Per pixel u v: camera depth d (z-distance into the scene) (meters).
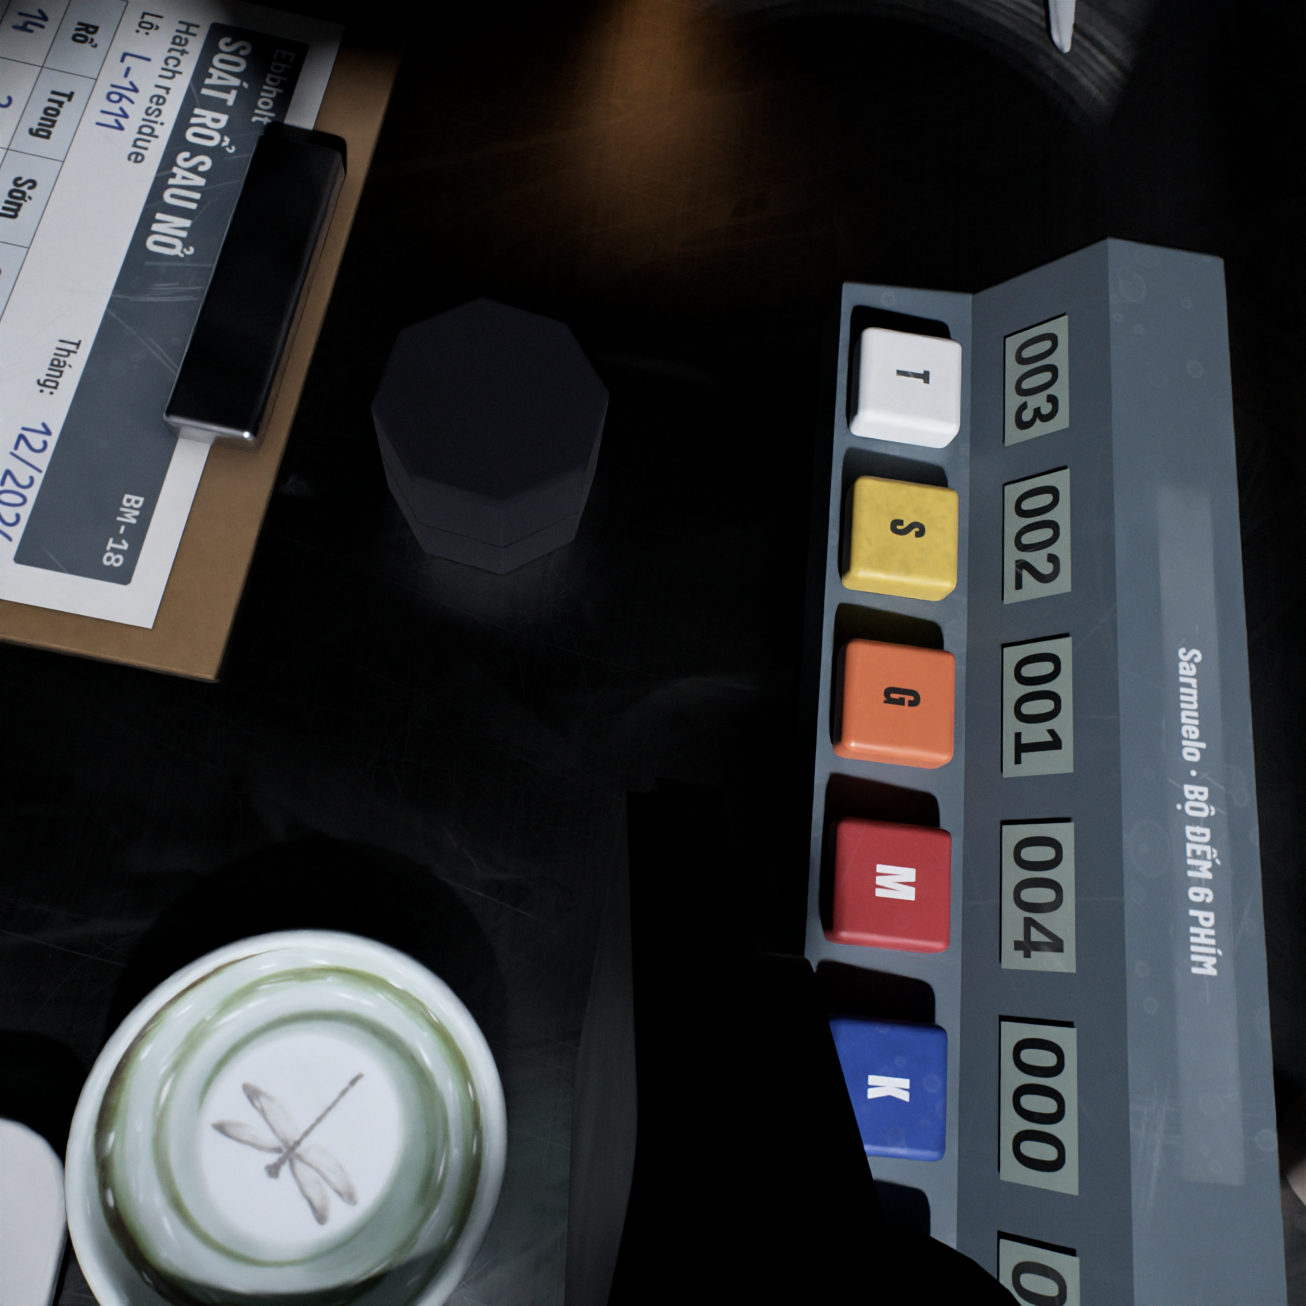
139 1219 0.247
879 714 0.273
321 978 0.266
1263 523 0.348
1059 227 0.371
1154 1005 0.238
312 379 0.323
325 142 0.343
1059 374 0.293
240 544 0.304
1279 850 0.318
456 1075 0.262
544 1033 0.281
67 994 0.270
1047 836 0.260
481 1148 0.253
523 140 0.355
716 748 0.307
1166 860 0.248
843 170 0.367
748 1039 0.056
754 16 0.381
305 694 0.298
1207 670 0.262
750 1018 0.057
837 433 0.309
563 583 0.315
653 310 0.344
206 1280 0.247
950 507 0.291
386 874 0.287
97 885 0.278
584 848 0.295
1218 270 0.296
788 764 0.308
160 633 0.295
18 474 0.301
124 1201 0.247
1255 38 0.406
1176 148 0.387
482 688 0.304
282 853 0.286
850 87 0.377
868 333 0.304
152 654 0.293
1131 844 0.248
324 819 0.289
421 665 0.304
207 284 0.324
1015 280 0.313
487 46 0.364
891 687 0.275
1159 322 0.289
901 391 0.299
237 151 0.338
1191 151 0.387
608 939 0.080
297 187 0.324
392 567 0.310
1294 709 0.331
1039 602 0.279
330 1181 0.258
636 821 0.078
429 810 0.293
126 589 0.296
